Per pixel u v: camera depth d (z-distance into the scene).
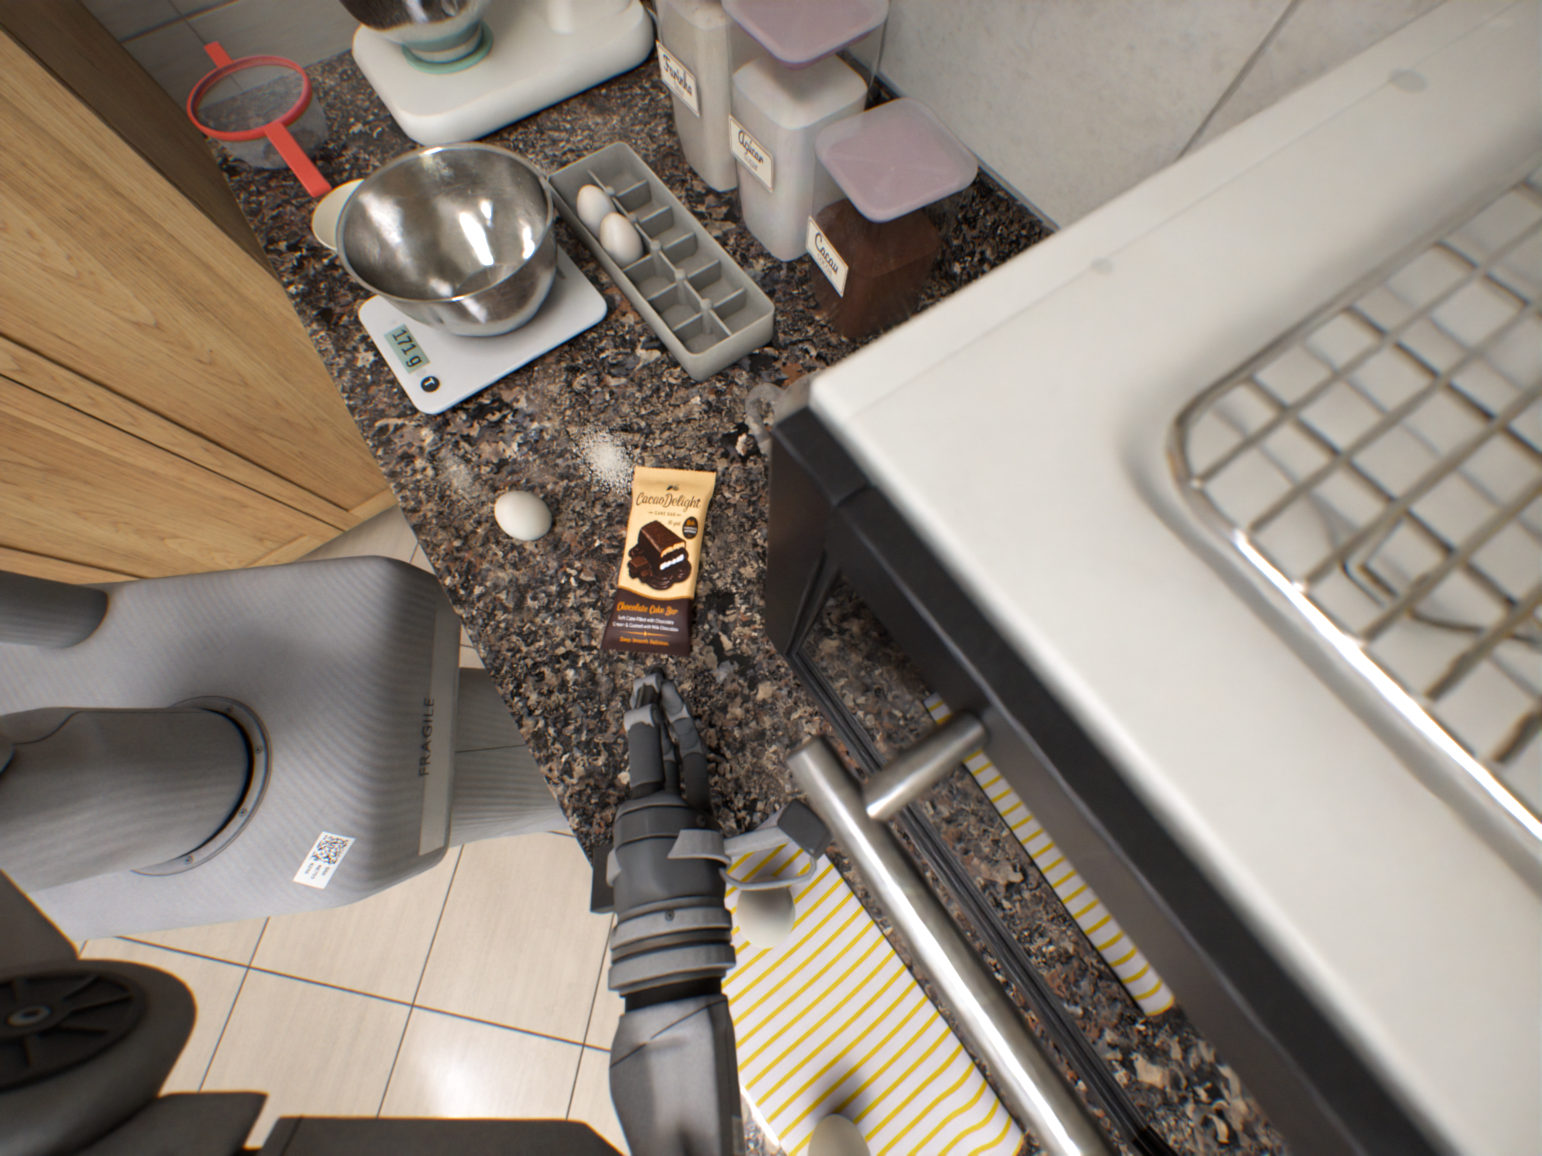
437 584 0.468
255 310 0.809
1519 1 0.154
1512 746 0.076
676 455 0.462
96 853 0.273
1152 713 0.095
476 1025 1.087
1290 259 0.126
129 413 0.816
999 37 0.362
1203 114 0.297
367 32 0.582
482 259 0.499
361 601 0.393
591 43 0.573
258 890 0.331
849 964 0.345
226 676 0.368
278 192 0.561
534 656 0.410
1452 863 0.087
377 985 1.109
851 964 0.345
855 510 0.112
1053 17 0.330
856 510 0.112
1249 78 0.274
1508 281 0.123
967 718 0.112
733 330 0.496
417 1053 1.073
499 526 0.443
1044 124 0.369
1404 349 0.099
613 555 0.434
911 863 0.105
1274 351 0.099
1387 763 0.092
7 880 0.186
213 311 0.780
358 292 0.519
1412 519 0.089
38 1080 0.121
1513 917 0.085
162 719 0.313
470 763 0.541
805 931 0.351
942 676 0.116
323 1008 1.098
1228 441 0.111
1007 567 0.103
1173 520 0.106
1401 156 0.135
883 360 0.118
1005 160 0.406
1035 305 0.122
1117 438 0.112
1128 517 0.106
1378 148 0.136
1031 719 0.099
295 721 0.359
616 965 0.207
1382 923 0.085
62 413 0.768
